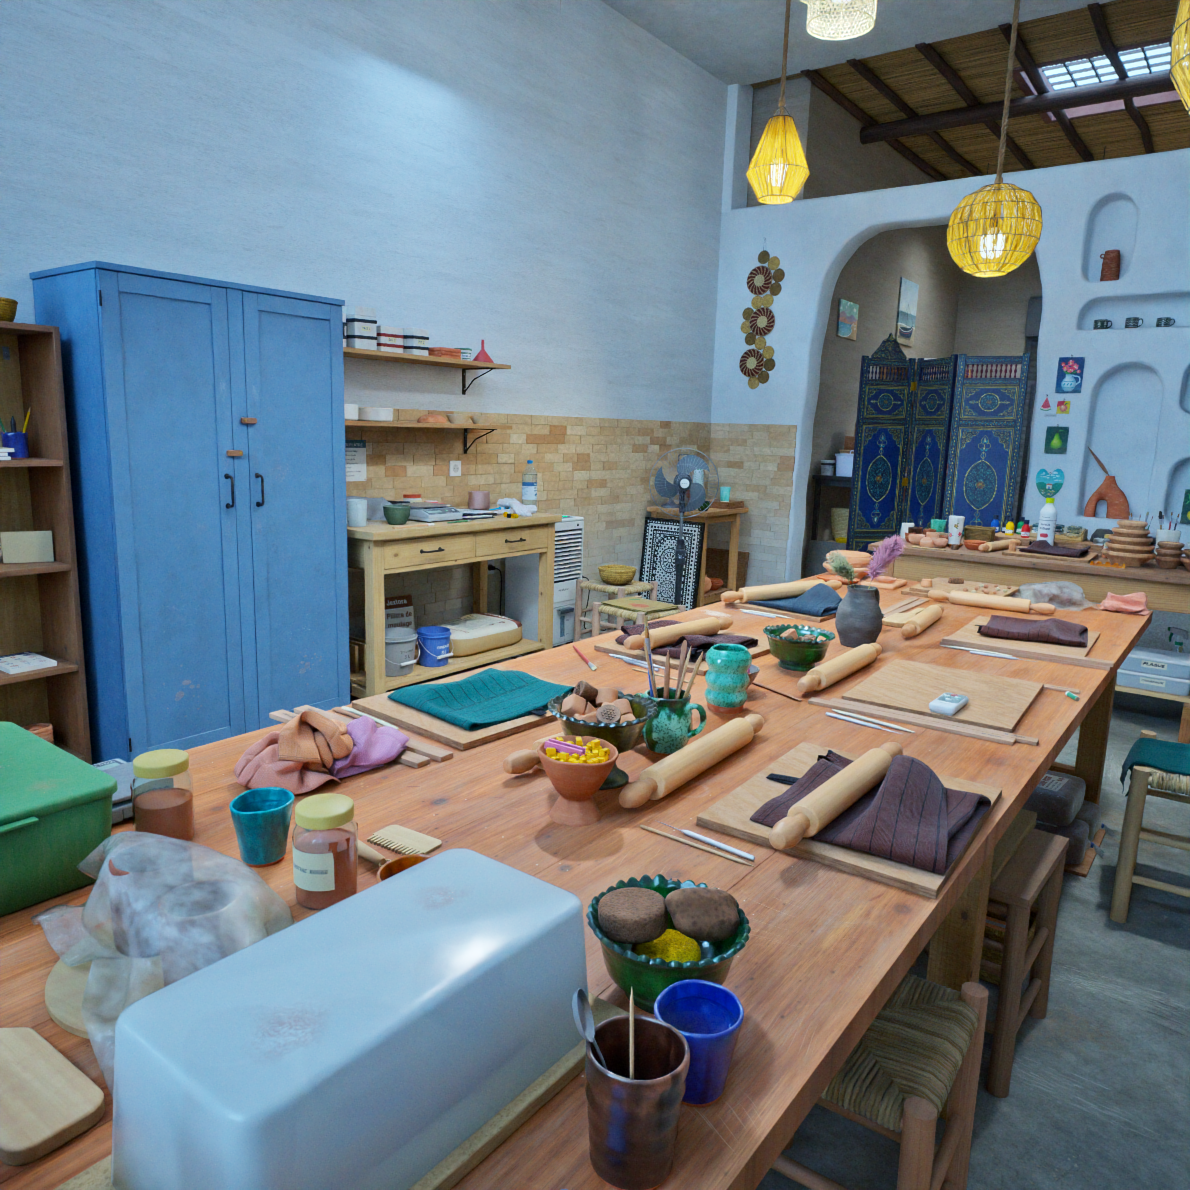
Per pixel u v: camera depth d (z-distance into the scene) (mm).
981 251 4245
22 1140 670
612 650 2226
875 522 6143
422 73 4363
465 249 4737
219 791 1343
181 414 3115
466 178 4678
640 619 4335
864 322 7867
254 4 3646
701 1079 733
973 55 6043
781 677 2065
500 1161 683
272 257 3857
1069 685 2070
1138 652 4156
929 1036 1327
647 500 6430
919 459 5992
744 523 6942
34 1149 668
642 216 5954
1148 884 2433
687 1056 661
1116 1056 1936
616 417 6018
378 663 3877
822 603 2797
